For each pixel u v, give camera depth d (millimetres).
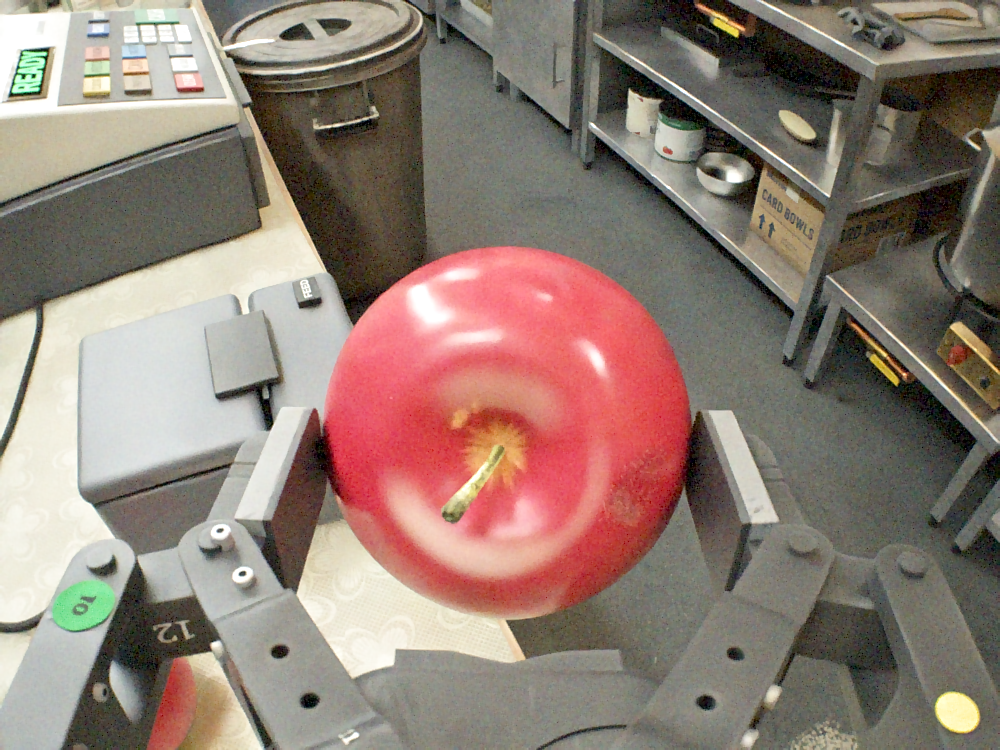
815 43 1395
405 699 92
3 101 514
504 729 89
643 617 1462
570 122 2516
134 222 603
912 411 1814
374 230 1952
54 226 567
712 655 91
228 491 134
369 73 1608
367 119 1650
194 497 390
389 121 1759
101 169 571
